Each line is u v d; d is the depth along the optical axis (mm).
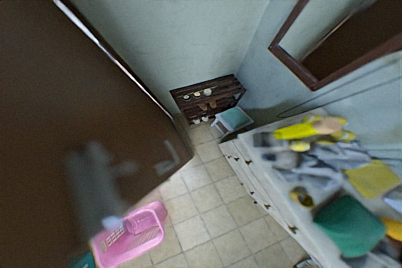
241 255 1030
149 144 345
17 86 118
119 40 455
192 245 1047
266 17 538
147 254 1021
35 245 76
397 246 346
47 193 95
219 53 691
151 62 598
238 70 926
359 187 396
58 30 246
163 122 769
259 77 764
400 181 401
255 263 1013
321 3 361
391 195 389
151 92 839
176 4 406
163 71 684
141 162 249
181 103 843
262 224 1109
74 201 108
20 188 84
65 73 192
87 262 954
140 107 478
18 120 104
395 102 340
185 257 1020
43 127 119
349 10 322
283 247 1053
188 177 1237
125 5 367
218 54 696
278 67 610
